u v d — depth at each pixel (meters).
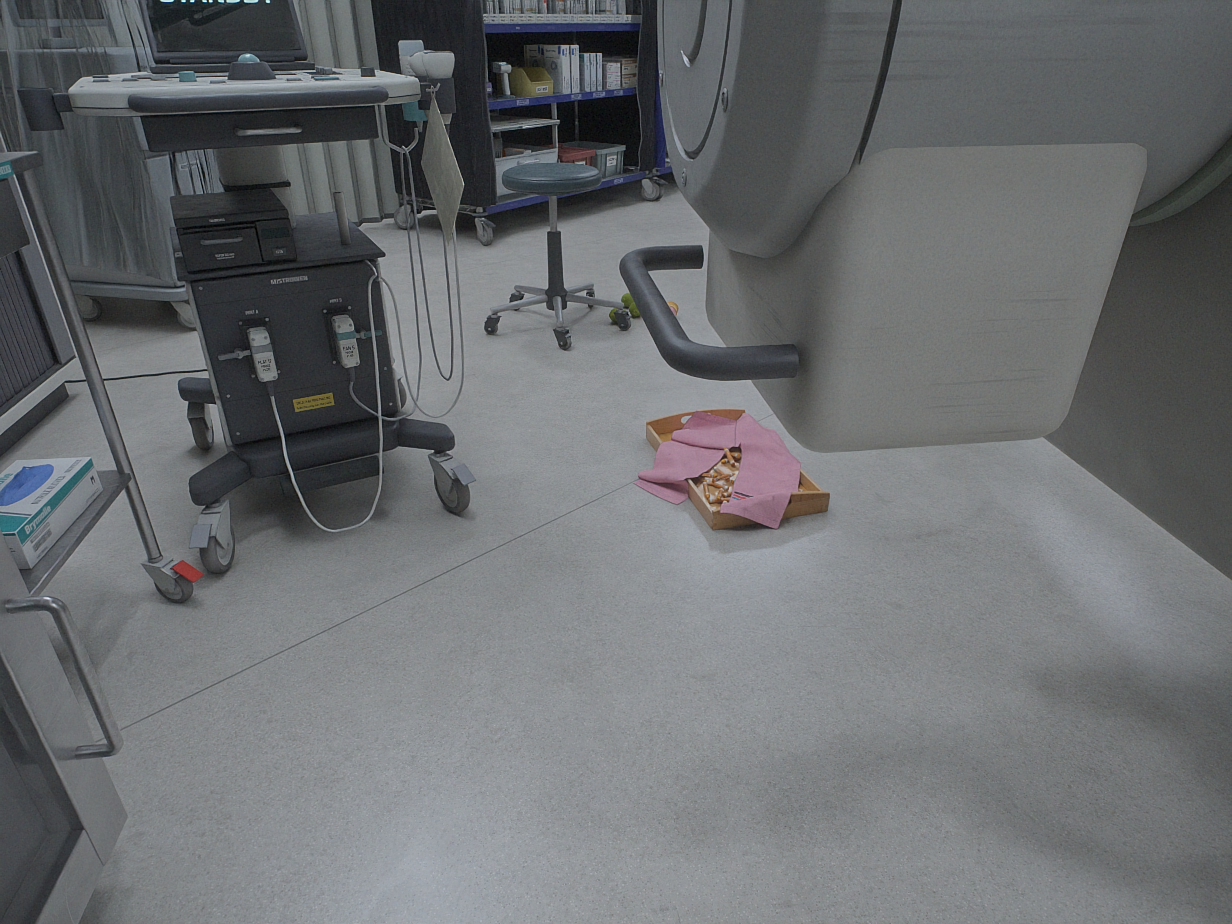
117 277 3.026
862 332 0.633
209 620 1.594
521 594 1.664
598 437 2.292
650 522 1.902
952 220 0.594
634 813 1.203
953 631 1.559
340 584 1.695
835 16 0.503
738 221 0.672
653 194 5.287
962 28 0.508
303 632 1.562
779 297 0.705
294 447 1.792
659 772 1.268
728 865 1.128
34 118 1.322
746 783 1.249
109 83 1.373
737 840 1.162
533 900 1.084
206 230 1.584
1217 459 0.750
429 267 3.889
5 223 1.182
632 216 4.899
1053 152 0.578
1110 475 0.956
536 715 1.373
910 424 0.684
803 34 0.517
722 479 2.028
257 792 1.237
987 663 1.482
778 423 2.369
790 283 0.675
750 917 1.063
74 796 0.942
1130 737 1.328
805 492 1.899
